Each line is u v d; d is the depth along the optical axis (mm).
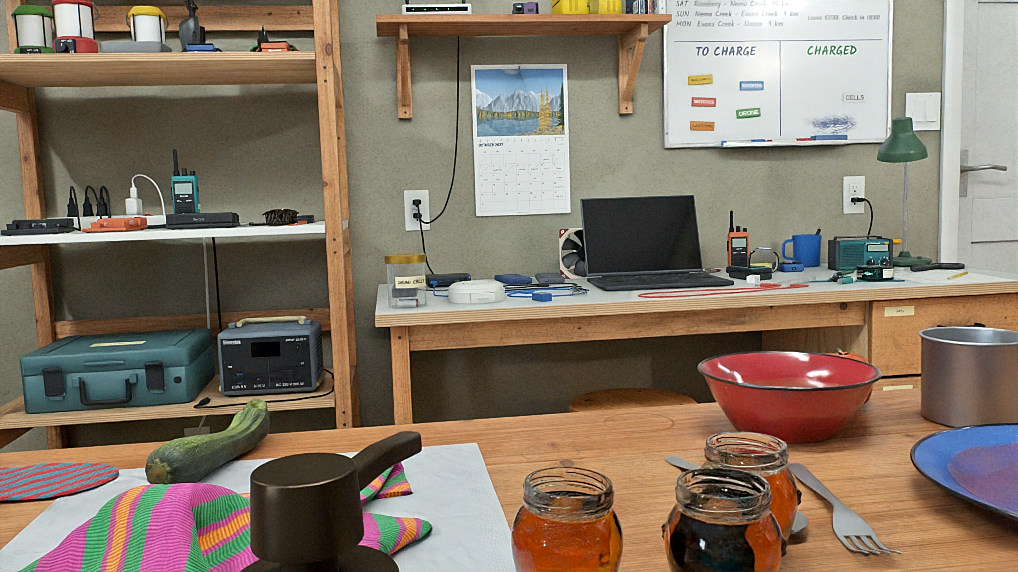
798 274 2192
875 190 2526
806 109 2455
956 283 1887
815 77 2449
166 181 2230
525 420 805
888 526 528
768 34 2414
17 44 1929
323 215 2298
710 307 1802
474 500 595
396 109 2297
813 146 2483
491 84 2321
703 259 2470
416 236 2341
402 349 1745
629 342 2464
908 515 544
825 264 2444
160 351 1889
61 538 550
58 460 726
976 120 2649
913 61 2500
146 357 1886
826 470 635
